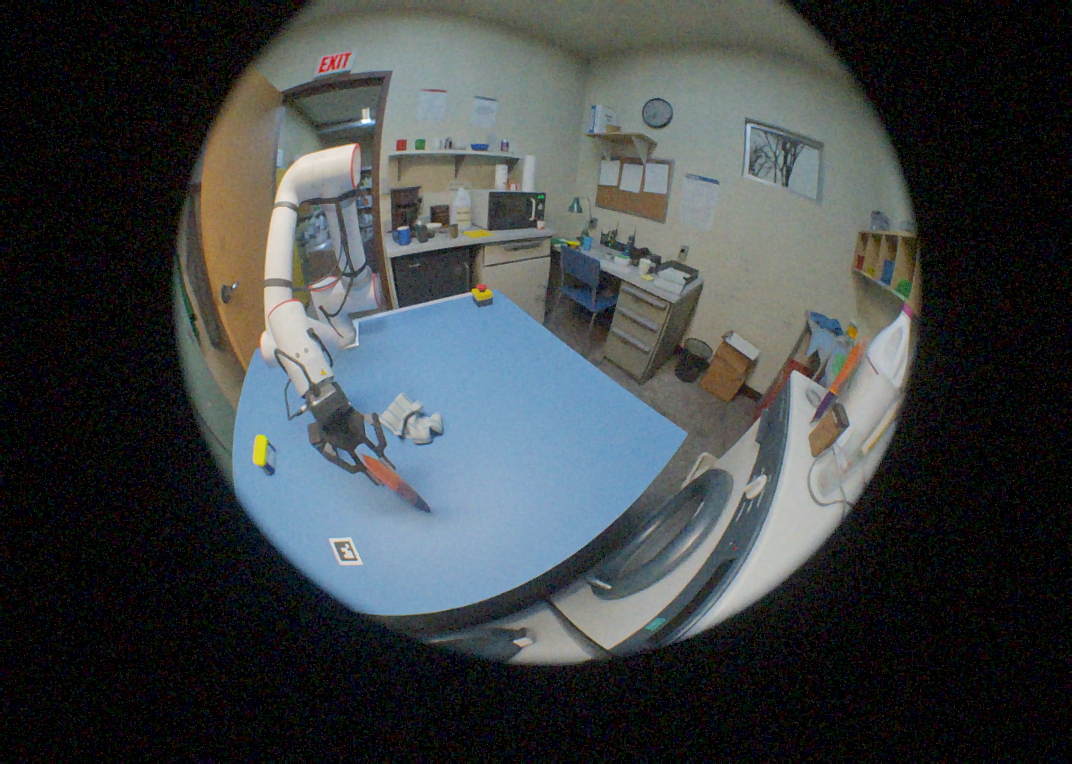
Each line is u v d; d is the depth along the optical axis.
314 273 1.648
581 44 1.492
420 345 0.707
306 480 0.183
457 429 0.463
